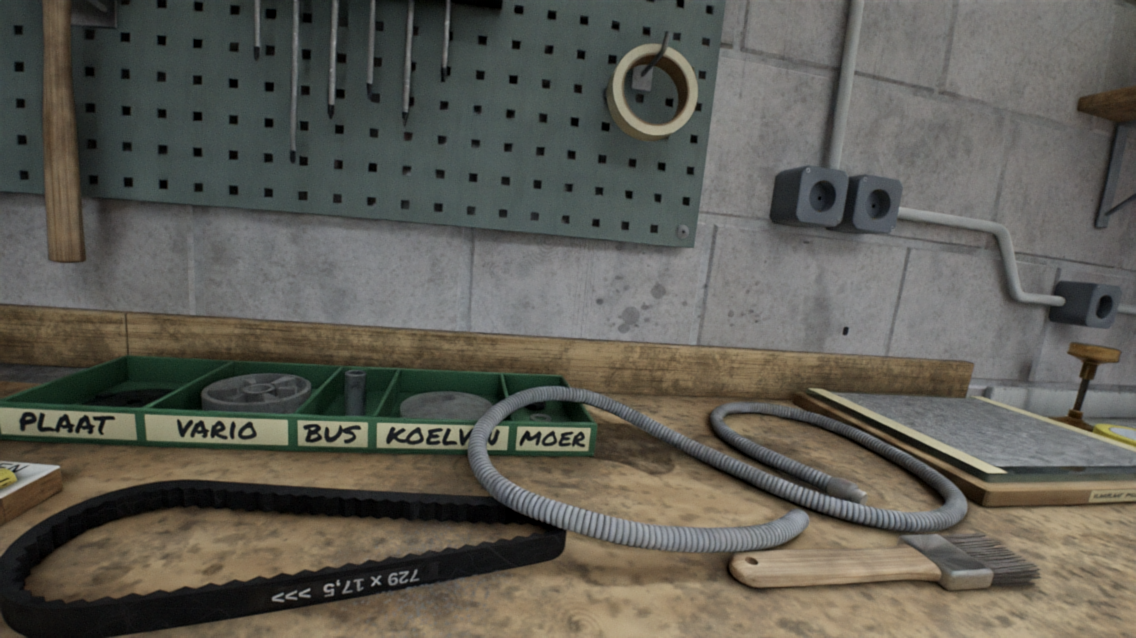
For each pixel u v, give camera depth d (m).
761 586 0.247
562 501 0.324
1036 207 0.649
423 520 0.287
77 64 0.437
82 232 0.435
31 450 0.315
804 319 0.627
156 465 0.317
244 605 0.199
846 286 0.627
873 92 0.580
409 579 0.228
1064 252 0.672
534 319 0.576
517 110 0.505
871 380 0.639
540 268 0.565
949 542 0.282
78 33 0.432
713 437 0.468
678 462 0.403
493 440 0.383
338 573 0.213
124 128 0.455
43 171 0.451
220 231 0.508
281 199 0.490
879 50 0.571
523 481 0.348
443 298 0.556
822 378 0.626
